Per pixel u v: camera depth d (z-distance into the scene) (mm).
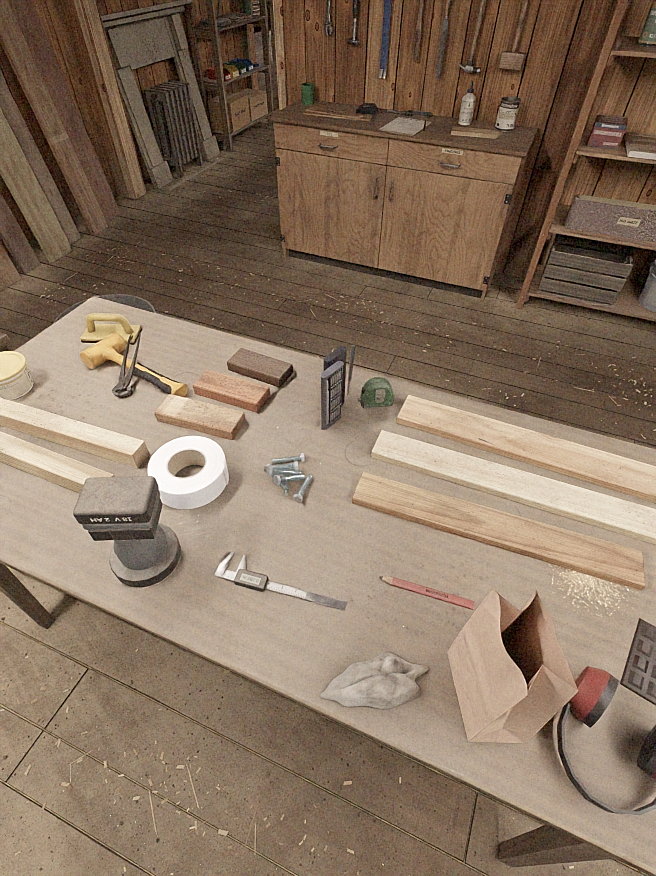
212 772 1404
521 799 682
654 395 2519
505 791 688
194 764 1414
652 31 2126
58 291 3133
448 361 2691
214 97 4943
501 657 591
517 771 704
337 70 2917
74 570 907
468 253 2902
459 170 2624
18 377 1193
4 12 2882
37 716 1497
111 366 1309
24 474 1058
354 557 931
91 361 1268
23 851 1287
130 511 756
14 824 1324
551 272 2844
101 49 3448
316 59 2922
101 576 899
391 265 3146
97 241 3601
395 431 1157
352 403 1222
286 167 2984
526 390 2535
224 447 1117
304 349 2751
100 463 1081
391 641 825
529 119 2715
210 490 991
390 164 2739
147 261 3410
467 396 2499
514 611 622
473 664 691
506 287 3228
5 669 1587
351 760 1426
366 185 2868
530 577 907
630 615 861
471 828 1326
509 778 698
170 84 4152
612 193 2795
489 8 2479
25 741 1453
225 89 4595
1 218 3069
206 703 1524
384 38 2691
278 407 1209
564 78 2545
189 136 4392
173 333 1414
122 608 859
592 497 1009
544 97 2627
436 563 924
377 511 1002
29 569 908
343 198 2974
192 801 1359
